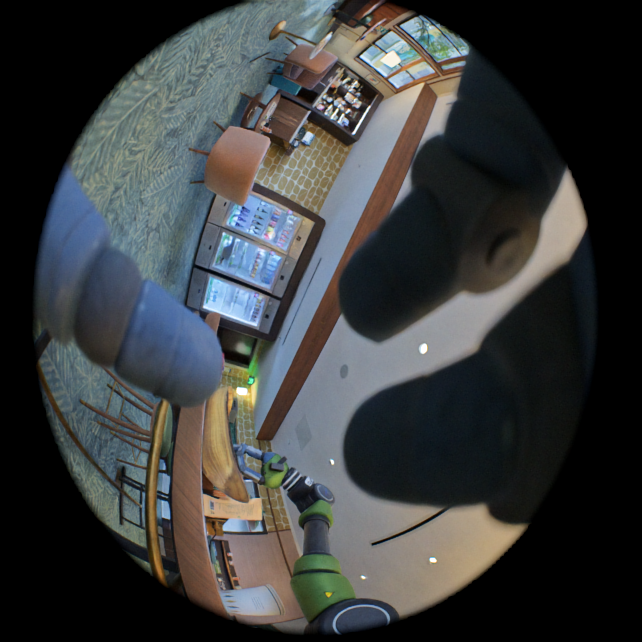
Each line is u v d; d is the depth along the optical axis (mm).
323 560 125
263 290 3966
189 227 2083
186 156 1032
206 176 1281
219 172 1246
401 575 534
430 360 1606
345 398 2535
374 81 2257
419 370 1688
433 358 1581
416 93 1722
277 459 364
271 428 4008
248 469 317
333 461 2285
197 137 1004
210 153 1111
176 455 161
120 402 821
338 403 2628
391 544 953
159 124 433
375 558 943
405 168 2372
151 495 65
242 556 1346
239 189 1419
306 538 188
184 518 91
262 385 4529
